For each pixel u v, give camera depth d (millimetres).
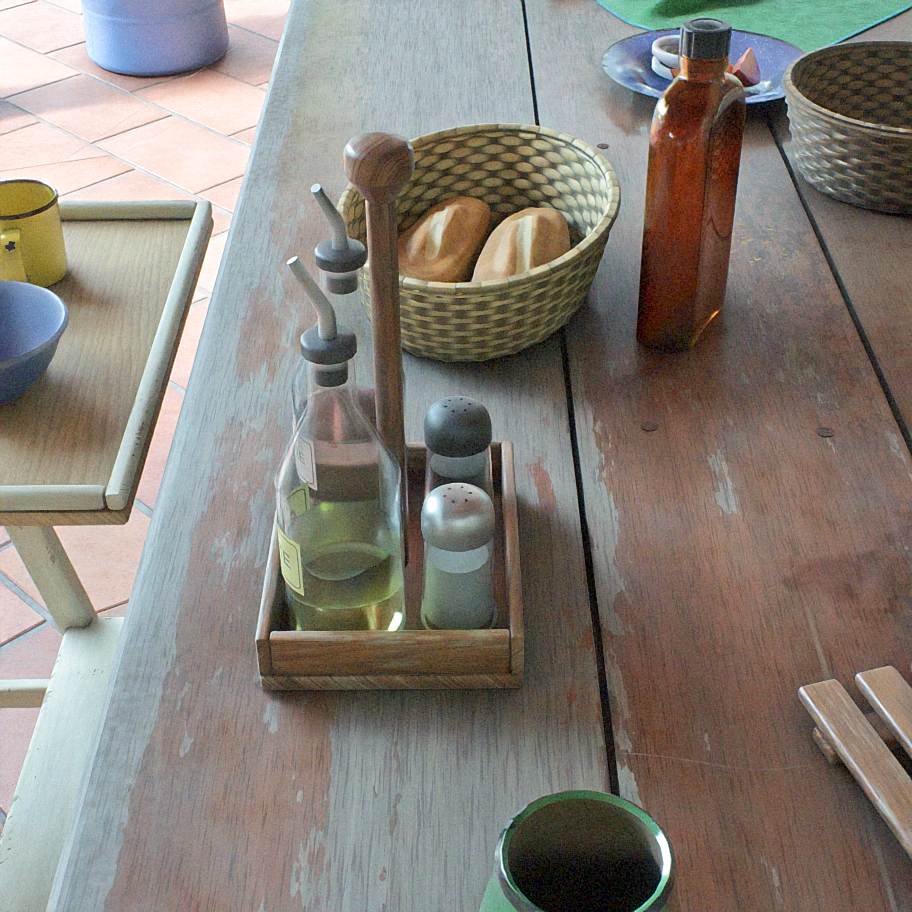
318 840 673
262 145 1303
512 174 1156
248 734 727
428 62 1462
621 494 884
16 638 1942
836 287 1087
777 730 727
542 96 1389
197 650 777
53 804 1292
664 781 701
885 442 926
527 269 1031
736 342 1025
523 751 716
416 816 684
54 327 1027
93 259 1179
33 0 4012
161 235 1212
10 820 1278
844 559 833
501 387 980
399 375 737
